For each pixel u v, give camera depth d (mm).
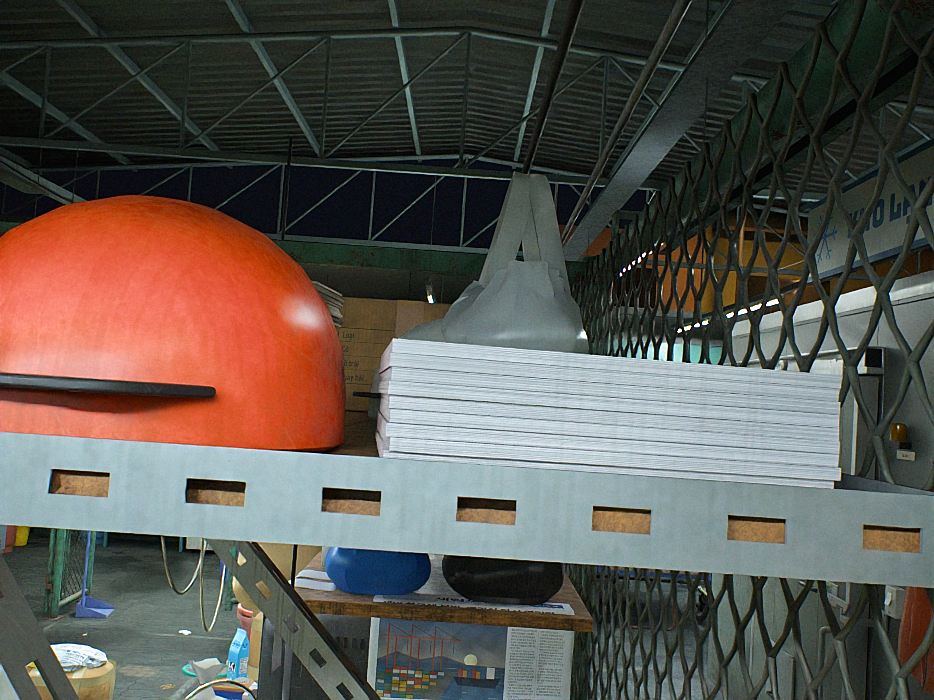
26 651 347
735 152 704
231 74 8253
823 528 337
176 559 8715
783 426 406
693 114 4118
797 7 6120
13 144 7102
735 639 626
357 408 1488
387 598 1189
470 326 728
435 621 1162
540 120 847
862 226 470
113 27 7201
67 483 344
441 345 386
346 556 1210
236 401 440
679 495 337
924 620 2916
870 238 3264
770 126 686
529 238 877
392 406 384
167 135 10039
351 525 336
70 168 10862
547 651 1169
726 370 403
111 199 488
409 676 1167
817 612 3739
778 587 4200
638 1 6440
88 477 344
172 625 6400
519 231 790
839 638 460
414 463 337
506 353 390
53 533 6392
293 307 489
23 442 336
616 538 336
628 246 1153
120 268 428
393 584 1215
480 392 387
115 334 413
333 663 1010
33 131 9785
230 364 440
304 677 1424
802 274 547
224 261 463
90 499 335
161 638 6066
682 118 4184
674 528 336
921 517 337
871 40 519
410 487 337
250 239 500
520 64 8034
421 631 1168
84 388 369
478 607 1181
